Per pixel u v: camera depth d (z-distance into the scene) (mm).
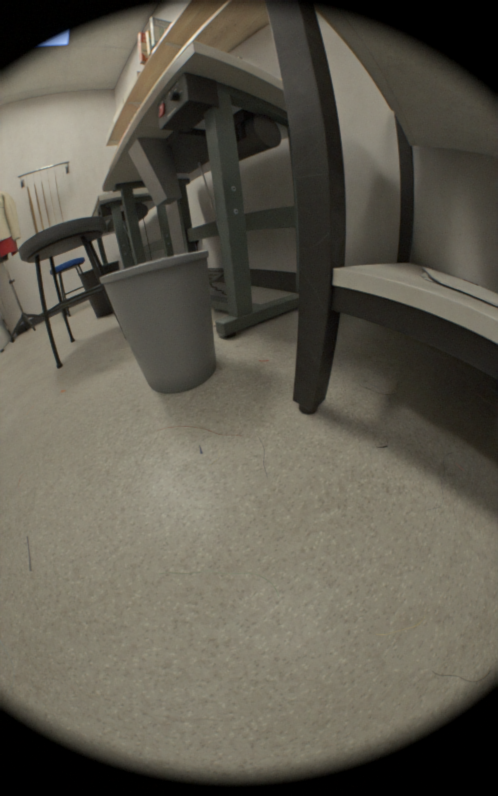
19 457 291
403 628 79
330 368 281
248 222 716
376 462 241
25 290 1451
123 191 695
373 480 222
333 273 183
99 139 1006
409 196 315
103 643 90
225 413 350
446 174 206
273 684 67
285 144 489
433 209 312
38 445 318
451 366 380
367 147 318
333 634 99
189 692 61
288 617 122
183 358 361
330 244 164
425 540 143
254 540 192
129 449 305
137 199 965
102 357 595
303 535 189
